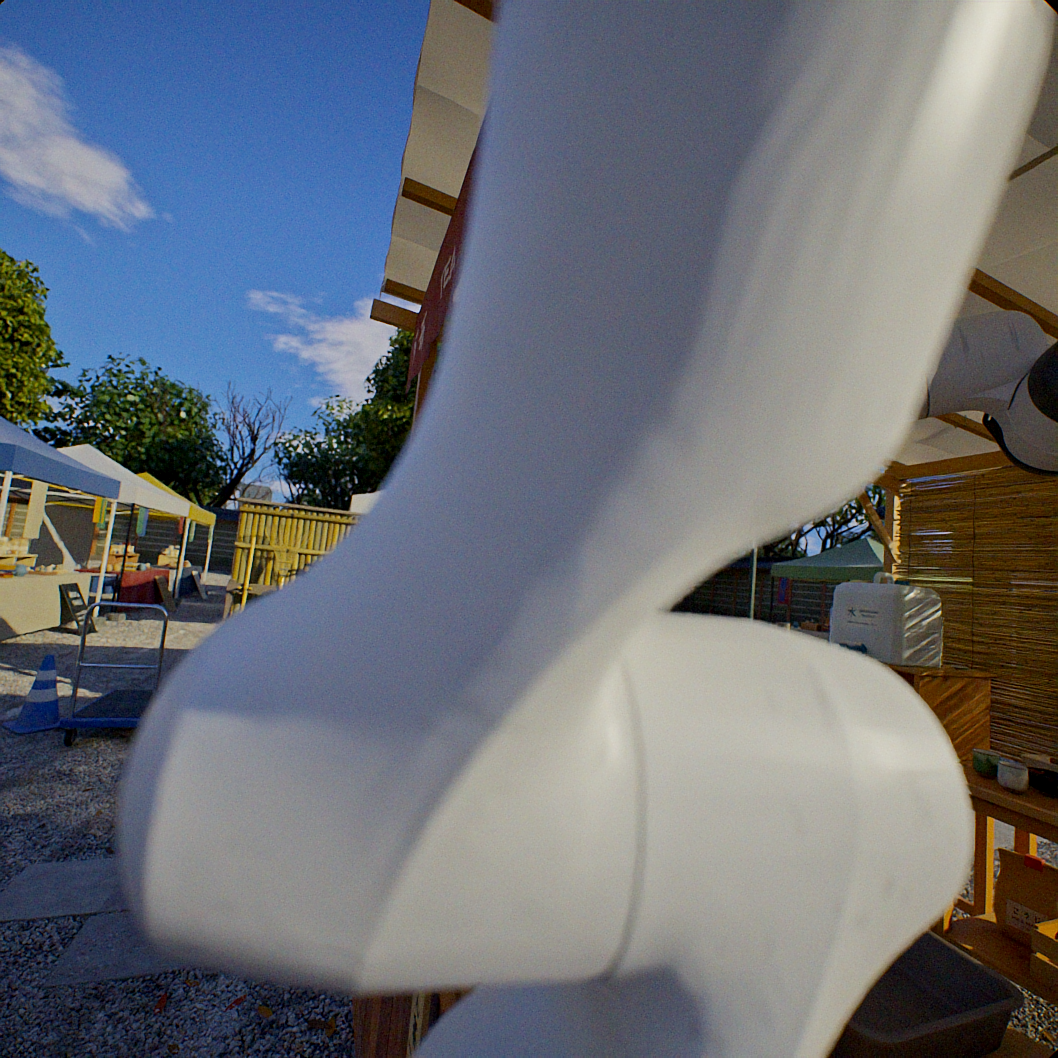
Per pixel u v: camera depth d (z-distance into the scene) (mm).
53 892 1761
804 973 126
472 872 108
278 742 107
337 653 109
